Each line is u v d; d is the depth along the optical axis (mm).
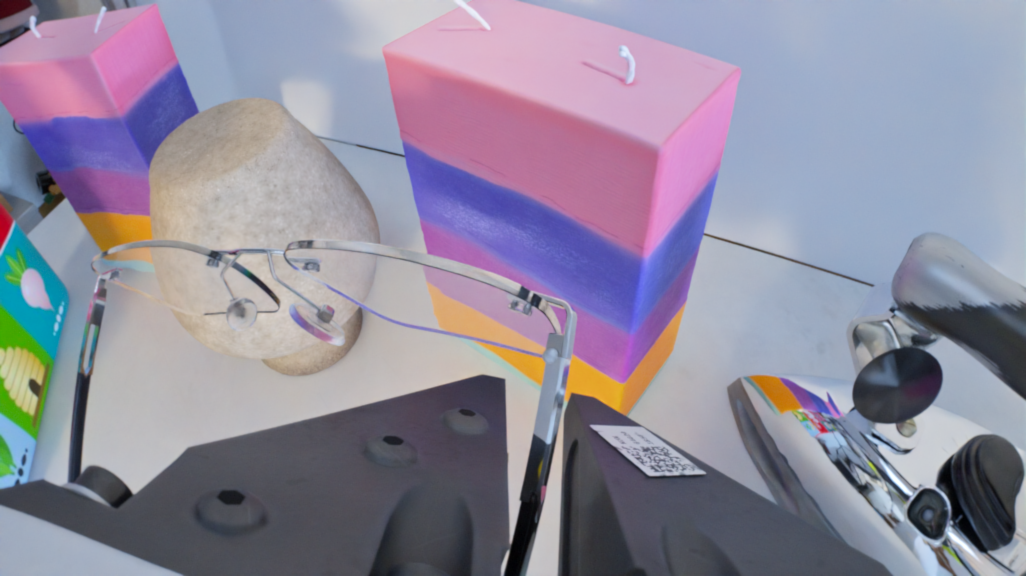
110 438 246
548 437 77
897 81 208
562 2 252
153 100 248
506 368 263
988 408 235
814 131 245
